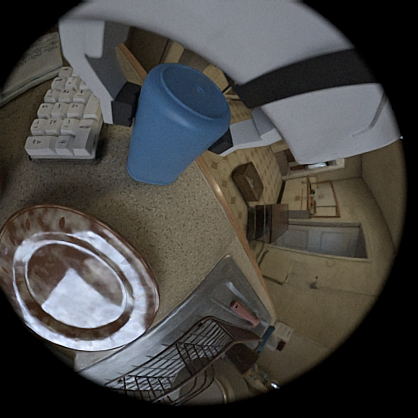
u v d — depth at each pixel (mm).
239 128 64
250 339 98
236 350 255
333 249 1101
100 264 75
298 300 737
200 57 278
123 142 107
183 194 140
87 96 64
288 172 3873
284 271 1222
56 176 66
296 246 1878
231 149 70
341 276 509
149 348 73
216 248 158
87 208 82
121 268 79
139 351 61
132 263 84
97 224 73
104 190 93
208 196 160
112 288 74
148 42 386
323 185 1923
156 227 117
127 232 101
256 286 223
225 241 170
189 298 120
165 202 127
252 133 59
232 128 67
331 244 1154
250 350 230
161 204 124
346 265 541
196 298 126
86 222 69
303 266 1083
